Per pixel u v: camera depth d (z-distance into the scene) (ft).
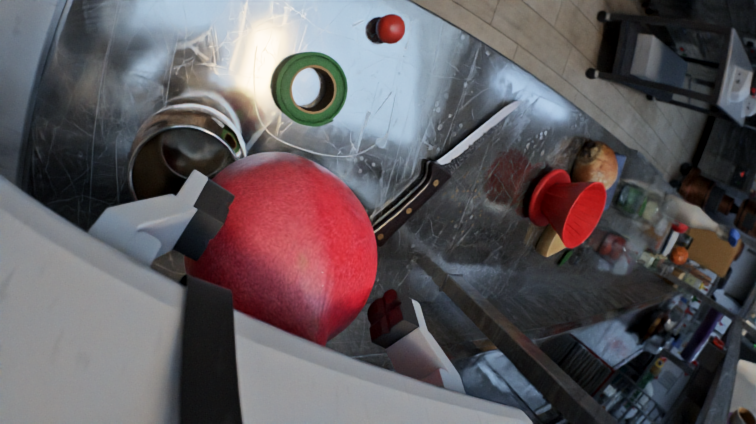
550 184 1.639
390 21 0.933
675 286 4.422
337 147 1.130
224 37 0.831
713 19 4.215
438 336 1.449
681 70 5.596
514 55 4.775
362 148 1.173
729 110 3.937
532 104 1.445
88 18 0.640
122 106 0.782
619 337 2.725
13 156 0.639
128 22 0.698
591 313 2.247
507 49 4.666
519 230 1.812
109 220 0.181
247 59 0.885
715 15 4.064
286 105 0.918
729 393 1.214
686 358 3.890
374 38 1.017
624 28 4.740
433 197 1.419
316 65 0.901
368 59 1.040
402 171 1.290
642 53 4.883
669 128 8.544
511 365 1.636
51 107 0.682
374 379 0.232
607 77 5.253
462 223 1.571
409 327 0.396
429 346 0.383
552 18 4.772
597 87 6.007
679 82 5.735
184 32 0.778
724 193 8.615
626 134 7.295
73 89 0.696
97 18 0.653
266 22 0.861
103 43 0.689
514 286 2.060
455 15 4.076
